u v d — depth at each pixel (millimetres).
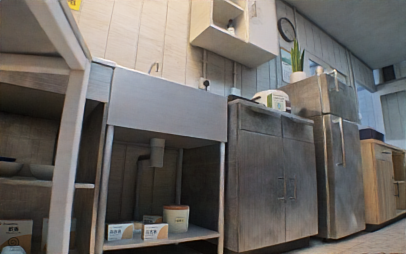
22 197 1041
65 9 276
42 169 788
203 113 1152
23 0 251
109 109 896
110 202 1287
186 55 1765
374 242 1422
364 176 1848
